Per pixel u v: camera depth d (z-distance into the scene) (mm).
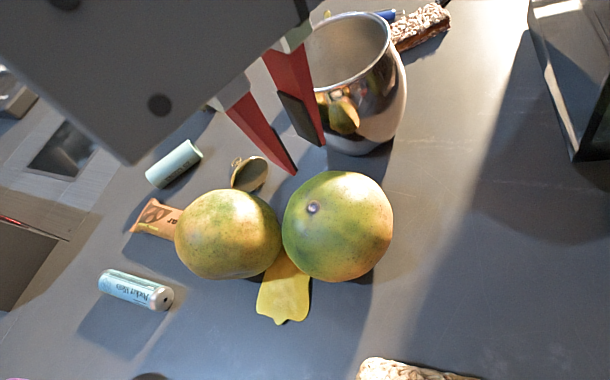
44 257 400
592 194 222
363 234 209
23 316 365
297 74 143
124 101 84
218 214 228
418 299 228
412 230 254
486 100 289
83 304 341
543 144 251
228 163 370
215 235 223
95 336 314
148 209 354
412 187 272
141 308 311
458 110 294
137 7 77
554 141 249
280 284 263
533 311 201
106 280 316
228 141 389
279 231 253
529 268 213
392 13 385
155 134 93
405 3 399
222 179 360
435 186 265
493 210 240
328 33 284
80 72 75
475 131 277
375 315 233
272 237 242
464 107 293
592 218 215
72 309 343
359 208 211
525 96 277
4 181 550
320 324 243
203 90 97
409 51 355
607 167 227
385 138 279
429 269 235
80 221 416
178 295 303
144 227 345
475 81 303
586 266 203
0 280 367
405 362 212
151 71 85
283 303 256
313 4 109
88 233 398
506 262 220
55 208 452
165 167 369
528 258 216
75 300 348
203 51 91
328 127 258
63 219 432
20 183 526
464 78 310
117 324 312
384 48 229
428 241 245
